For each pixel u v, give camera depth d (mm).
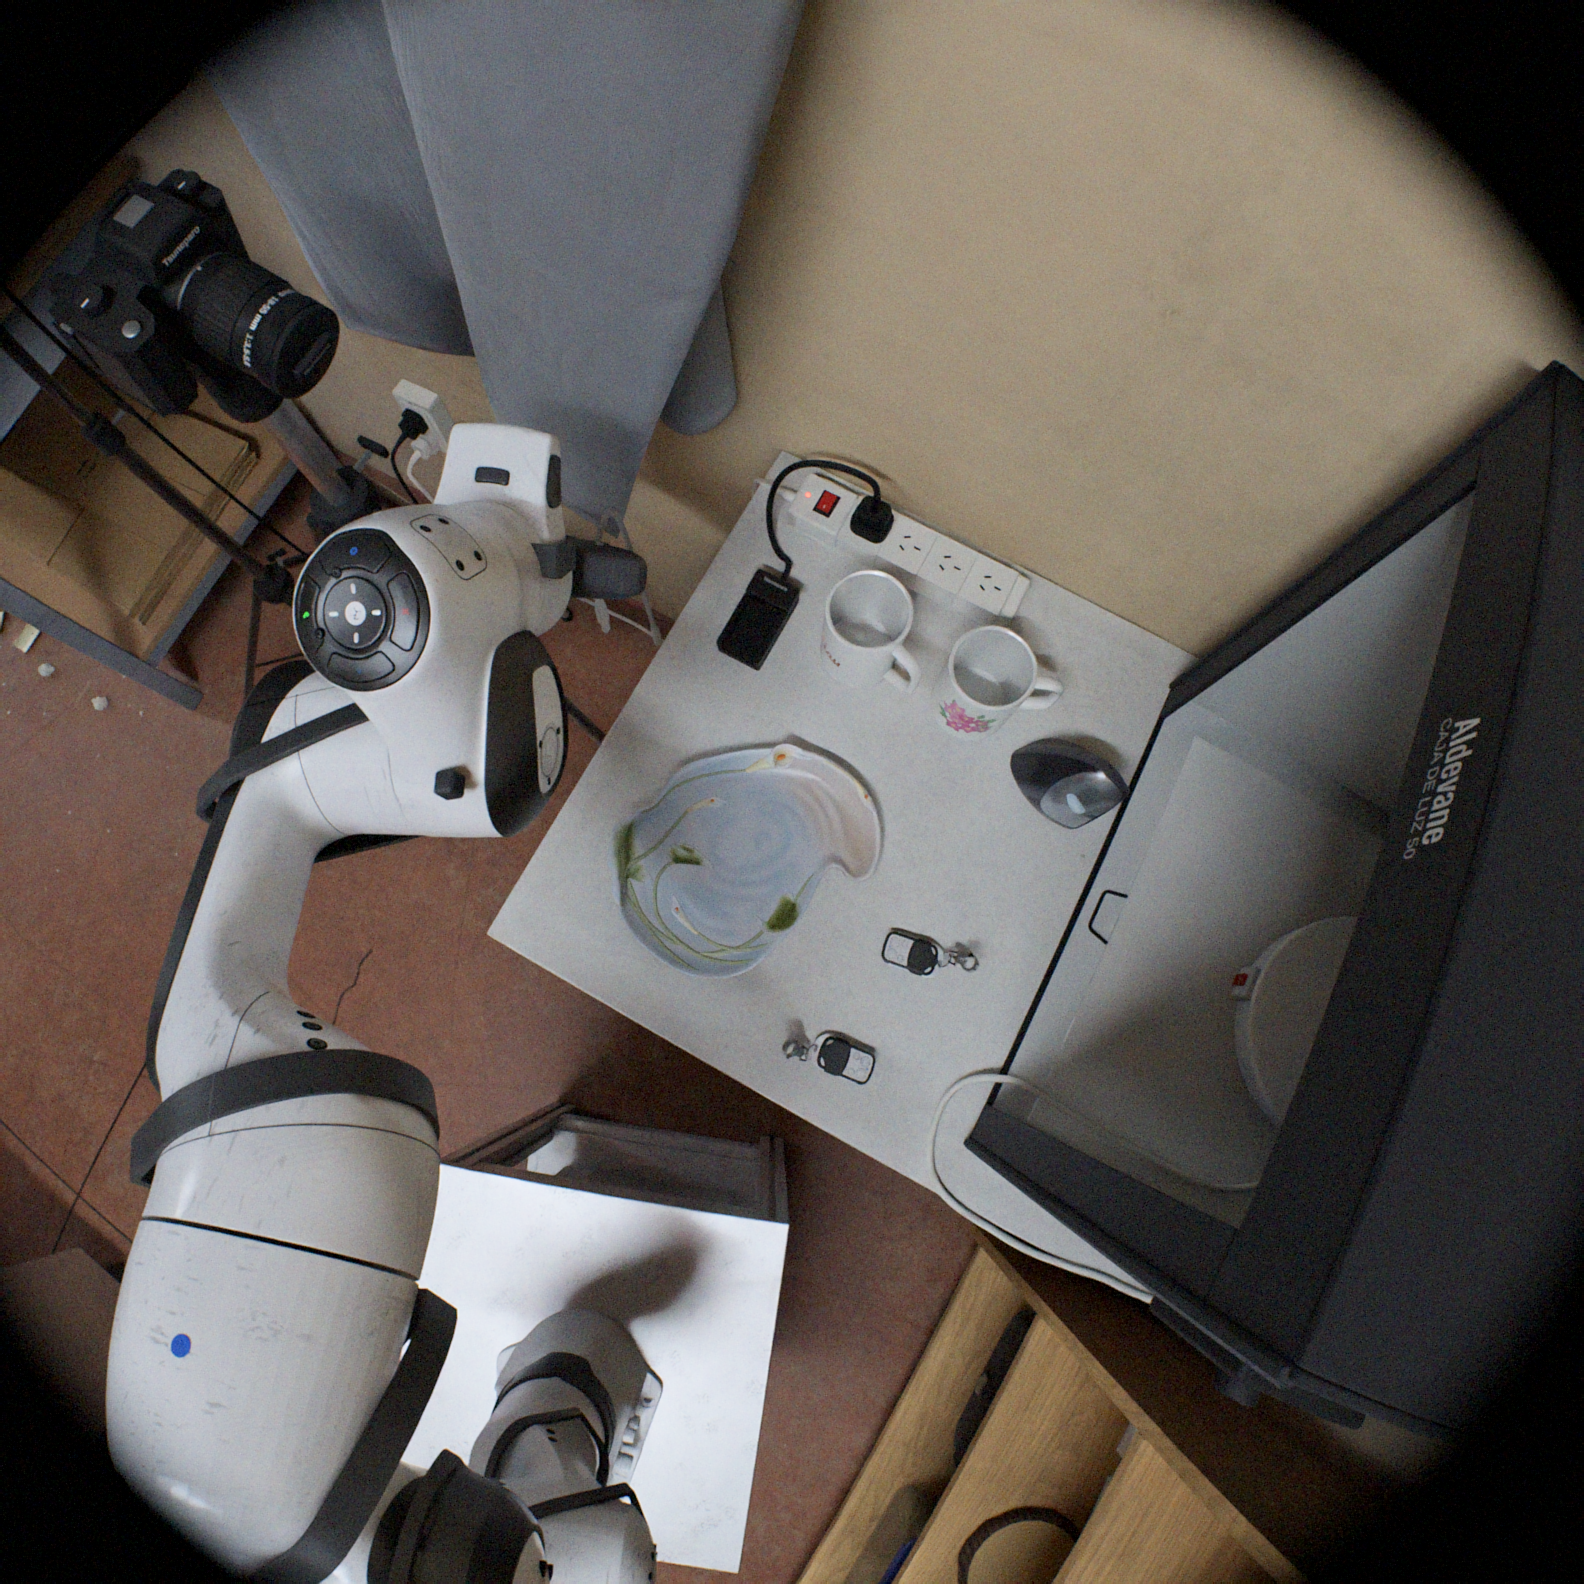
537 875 784
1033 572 867
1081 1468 958
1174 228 464
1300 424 539
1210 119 392
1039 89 427
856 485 888
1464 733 331
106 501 1431
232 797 400
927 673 834
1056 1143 546
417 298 805
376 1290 273
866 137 511
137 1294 241
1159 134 416
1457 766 326
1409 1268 254
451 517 390
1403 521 477
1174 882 777
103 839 1543
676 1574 1264
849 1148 1434
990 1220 719
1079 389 620
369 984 1488
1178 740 813
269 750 402
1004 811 802
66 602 1444
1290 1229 291
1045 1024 751
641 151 409
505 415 708
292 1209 263
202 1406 222
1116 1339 999
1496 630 337
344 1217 272
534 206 450
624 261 482
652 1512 813
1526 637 313
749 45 366
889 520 819
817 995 762
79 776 1572
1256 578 699
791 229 616
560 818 797
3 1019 1457
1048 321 578
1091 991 754
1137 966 759
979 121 464
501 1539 280
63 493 1437
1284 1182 309
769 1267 875
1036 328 589
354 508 734
